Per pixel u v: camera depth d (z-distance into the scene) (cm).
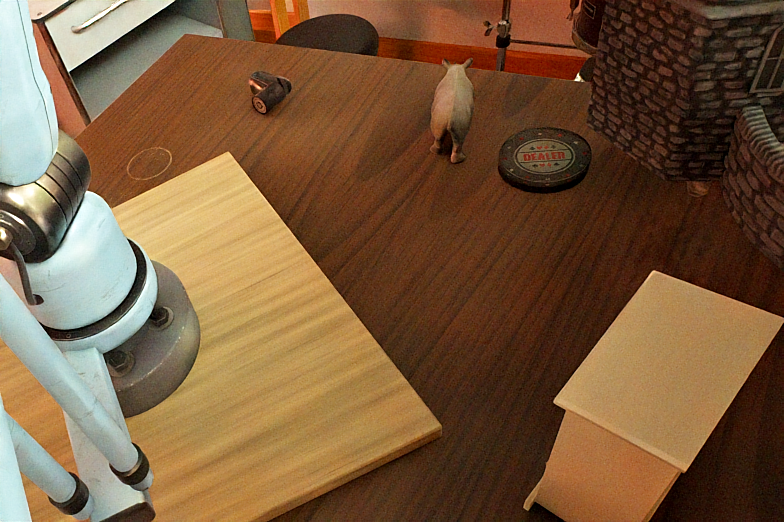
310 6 227.4
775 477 39.0
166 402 54.8
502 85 69.3
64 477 37.6
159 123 86.3
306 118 76.7
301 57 85.5
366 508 45.5
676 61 19.1
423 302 54.9
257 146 76.2
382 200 64.1
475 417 47.2
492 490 43.6
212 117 83.2
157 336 54.0
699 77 18.6
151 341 53.9
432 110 64.3
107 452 36.4
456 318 52.9
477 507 43.2
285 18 198.8
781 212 17.8
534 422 45.6
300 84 81.6
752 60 17.8
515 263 54.5
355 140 71.3
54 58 132.5
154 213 71.6
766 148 17.7
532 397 46.8
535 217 56.9
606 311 49.2
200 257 64.8
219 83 87.9
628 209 54.3
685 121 19.9
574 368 47.1
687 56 18.7
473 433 46.5
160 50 155.2
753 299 46.2
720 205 51.8
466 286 54.6
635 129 22.1
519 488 43.2
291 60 85.8
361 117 73.5
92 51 136.0
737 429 41.2
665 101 20.2
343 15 171.2
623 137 22.9
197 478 49.3
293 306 57.0
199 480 49.1
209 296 61.0
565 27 176.5
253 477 47.9
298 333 54.9
